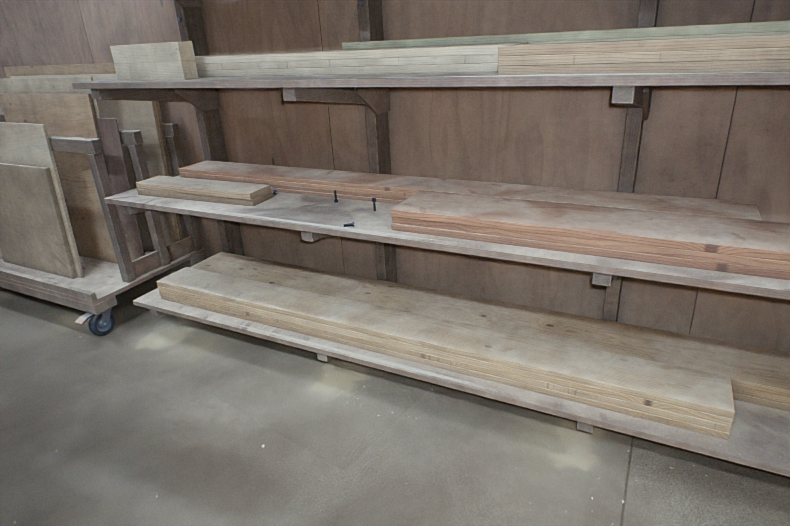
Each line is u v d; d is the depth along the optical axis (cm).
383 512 122.5
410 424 149.8
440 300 172.3
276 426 151.8
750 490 123.2
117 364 185.9
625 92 97.1
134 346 196.6
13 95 220.5
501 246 122.7
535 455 136.6
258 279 194.7
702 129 135.3
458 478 130.8
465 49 120.7
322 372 175.3
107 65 215.3
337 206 158.4
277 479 133.4
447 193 145.3
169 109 219.5
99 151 186.9
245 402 162.7
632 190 140.2
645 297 158.1
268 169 186.4
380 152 173.2
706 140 135.8
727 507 119.2
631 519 117.6
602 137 146.9
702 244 104.3
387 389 165.2
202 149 219.4
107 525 123.0
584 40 123.2
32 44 244.1
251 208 160.9
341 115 182.7
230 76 154.2
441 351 144.7
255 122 201.2
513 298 178.7
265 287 183.7
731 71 90.6
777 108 126.6
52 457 144.6
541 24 143.3
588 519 118.1
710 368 131.7
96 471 139.0
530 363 134.2
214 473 136.3
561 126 150.8
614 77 96.1
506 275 176.7
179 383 173.6
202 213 160.7
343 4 167.1
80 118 205.3
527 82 103.3
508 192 145.4
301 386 168.8
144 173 205.4
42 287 205.6
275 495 128.7
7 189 213.2
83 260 230.8
